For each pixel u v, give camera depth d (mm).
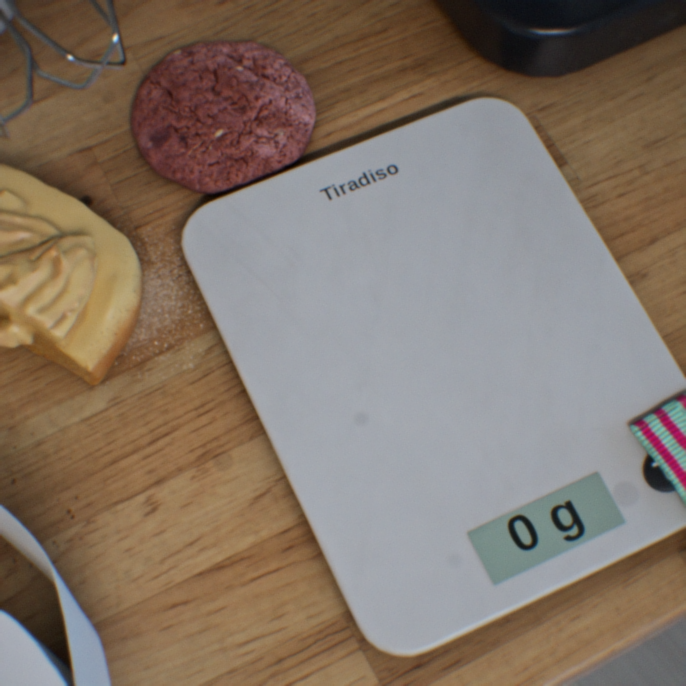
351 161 585
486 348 549
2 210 553
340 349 549
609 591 527
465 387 543
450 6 619
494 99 598
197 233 571
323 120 615
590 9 586
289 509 541
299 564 532
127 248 558
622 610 523
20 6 644
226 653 518
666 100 620
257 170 595
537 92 621
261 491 544
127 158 608
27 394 561
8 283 521
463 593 509
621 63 628
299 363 547
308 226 572
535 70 607
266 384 543
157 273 584
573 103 619
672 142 610
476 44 614
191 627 522
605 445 532
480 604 507
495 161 585
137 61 630
